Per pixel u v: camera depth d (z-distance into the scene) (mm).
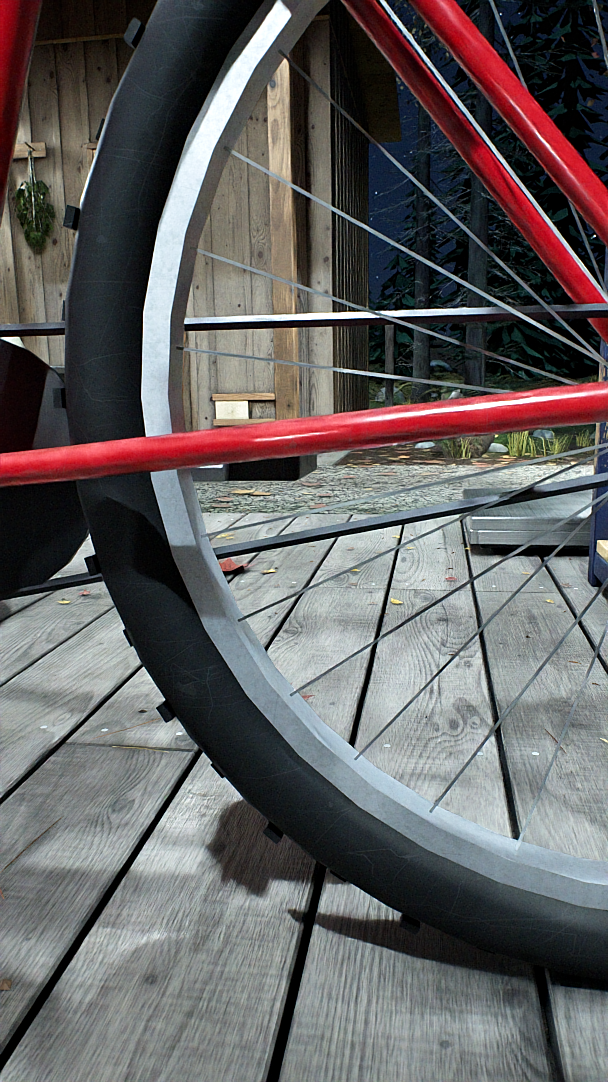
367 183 6334
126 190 395
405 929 452
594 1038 407
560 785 662
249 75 389
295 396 3278
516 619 1125
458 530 1807
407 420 355
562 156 326
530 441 3630
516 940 431
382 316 422
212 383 4523
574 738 749
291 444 369
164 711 452
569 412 340
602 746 731
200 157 399
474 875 441
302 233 4282
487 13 6007
